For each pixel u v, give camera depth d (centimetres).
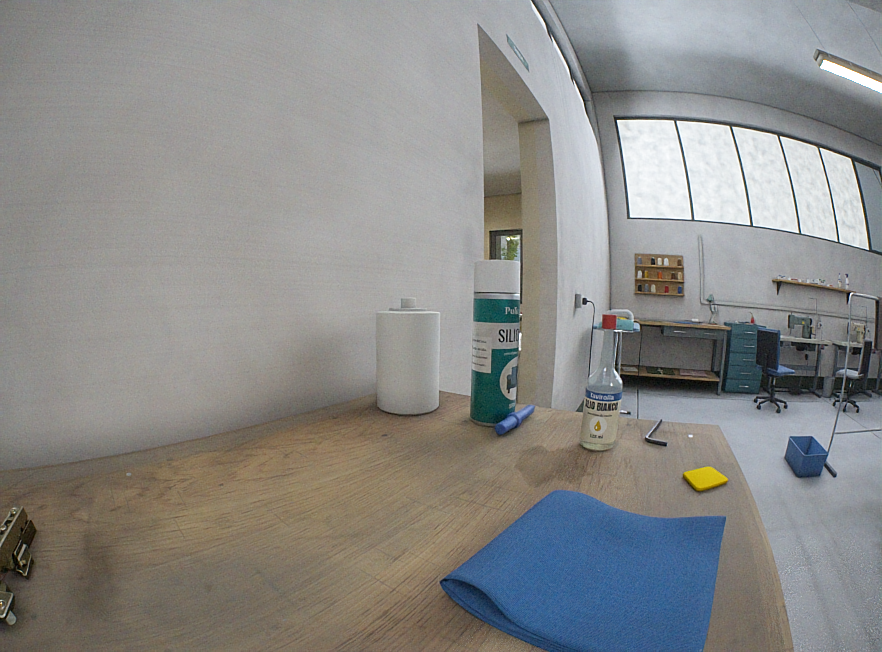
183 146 28.3
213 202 34.0
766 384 311.3
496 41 103.7
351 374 57.3
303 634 11.2
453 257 83.1
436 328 51.6
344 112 50.0
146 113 21.9
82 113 13.0
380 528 22.8
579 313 232.8
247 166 37.2
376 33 52.0
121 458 22.6
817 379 243.4
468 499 27.5
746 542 13.0
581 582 15.2
